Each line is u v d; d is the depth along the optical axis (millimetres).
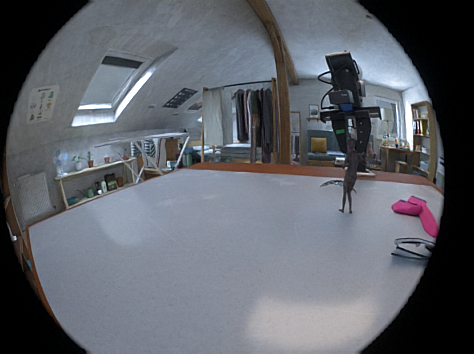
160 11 940
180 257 237
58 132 1610
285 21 1501
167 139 3428
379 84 2786
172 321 129
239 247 259
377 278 132
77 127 1865
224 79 2848
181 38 1446
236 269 211
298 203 405
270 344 99
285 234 282
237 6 1176
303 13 1224
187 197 490
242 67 2632
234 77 2909
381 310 82
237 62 2414
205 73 2408
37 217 1437
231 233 301
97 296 138
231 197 476
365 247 201
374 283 127
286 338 102
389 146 2908
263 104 1904
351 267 172
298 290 161
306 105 4138
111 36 930
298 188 515
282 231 293
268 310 141
